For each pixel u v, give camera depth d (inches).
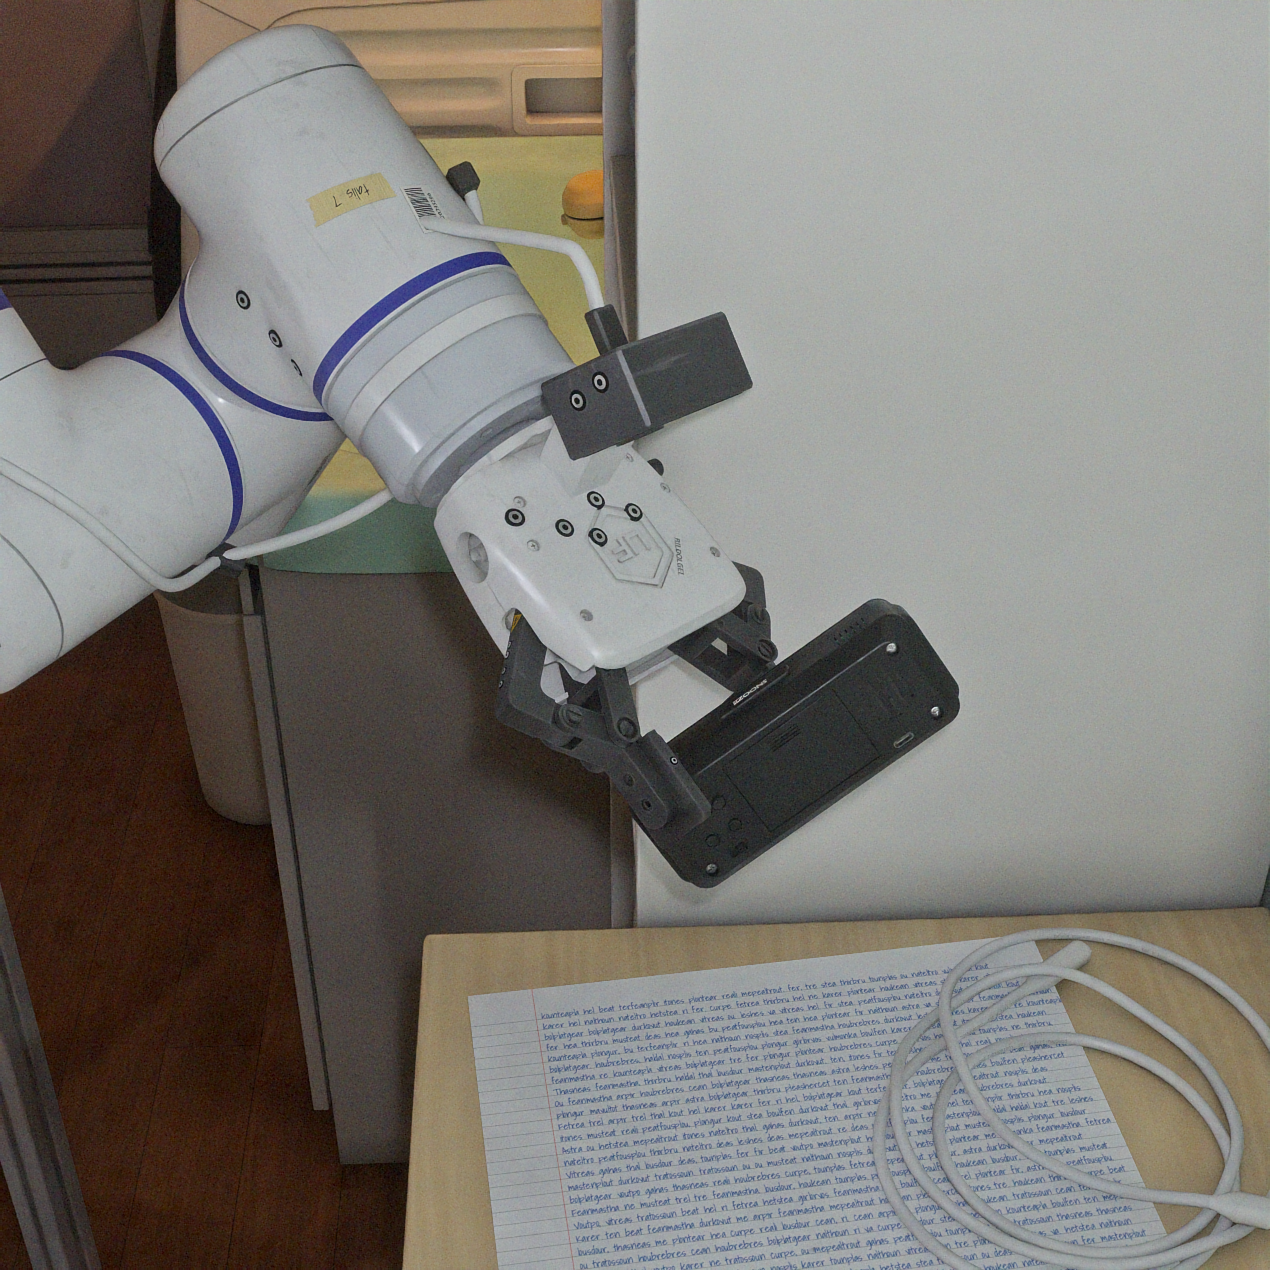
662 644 29.94
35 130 129.08
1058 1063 36.85
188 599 96.81
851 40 29.95
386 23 85.56
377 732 67.22
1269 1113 35.81
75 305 136.04
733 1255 33.24
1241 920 40.10
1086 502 35.03
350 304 30.24
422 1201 34.21
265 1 84.75
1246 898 40.94
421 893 71.64
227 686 92.40
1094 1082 36.45
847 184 31.32
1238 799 39.32
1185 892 40.76
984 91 30.51
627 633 29.51
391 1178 79.63
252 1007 87.61
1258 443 34.47
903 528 35.18
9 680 30.31
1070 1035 37.12
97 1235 77.20
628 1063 36.88
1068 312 32.81
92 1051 85.37
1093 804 39.22
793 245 31.89
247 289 31.43
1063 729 38.06
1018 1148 34.96
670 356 28.27
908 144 30.97
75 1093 83.35
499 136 88.95
